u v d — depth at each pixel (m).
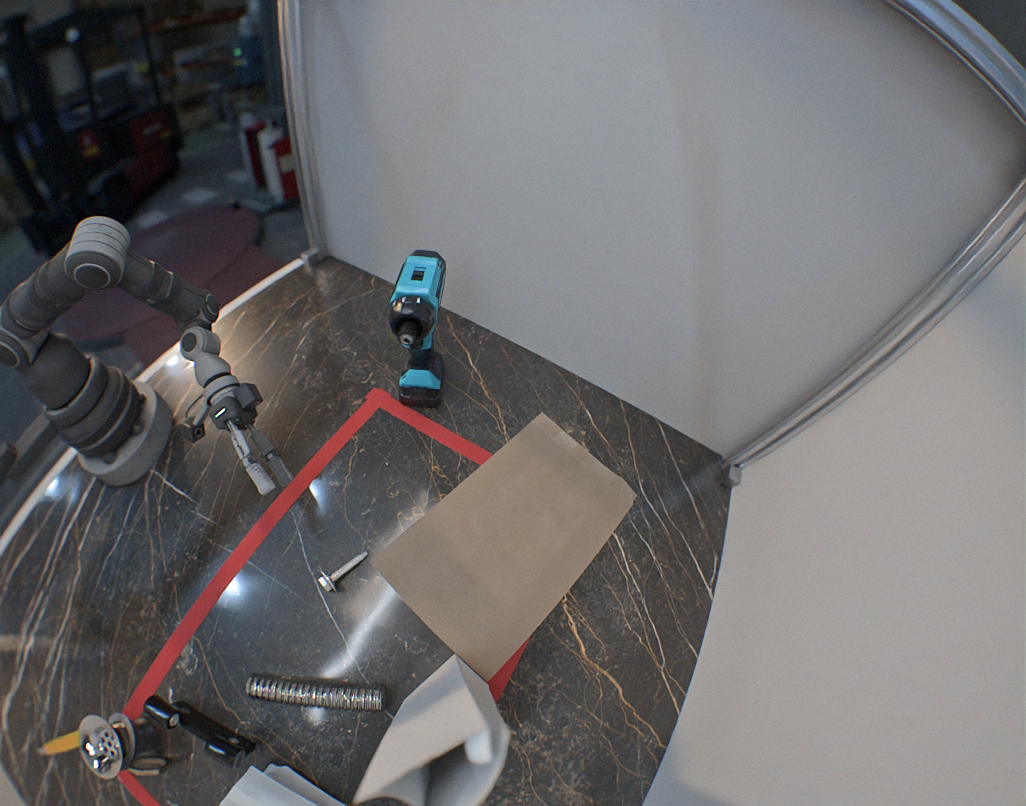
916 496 0.188
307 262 0.621
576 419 0.542
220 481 0.358
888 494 0.222
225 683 0.230
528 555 0.400
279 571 0.323
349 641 0.302
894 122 0.143
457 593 0.360
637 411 0.580
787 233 0.281
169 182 2.283
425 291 0.328
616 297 0.451
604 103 0.275
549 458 0.489
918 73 0.098
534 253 0.459
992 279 0.140
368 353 0.531
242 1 2.444
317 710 0.248
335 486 0.400
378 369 0.517
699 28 0.178
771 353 0.389
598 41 0.225
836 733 0.135
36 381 0.160
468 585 0.367
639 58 0.224
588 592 0.391
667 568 0.427
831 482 0.310
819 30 0.126
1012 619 0.062
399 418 0.477
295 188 2.024
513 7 0.220
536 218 0.417
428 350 0.438
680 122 0.257
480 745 0.118
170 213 1.917
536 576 0.387
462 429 0.489
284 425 0.427
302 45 0.300
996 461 0.118
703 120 0.245
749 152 0.246
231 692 0.226
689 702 0.312
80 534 0.238
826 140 0.195
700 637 0.375
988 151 0.093
